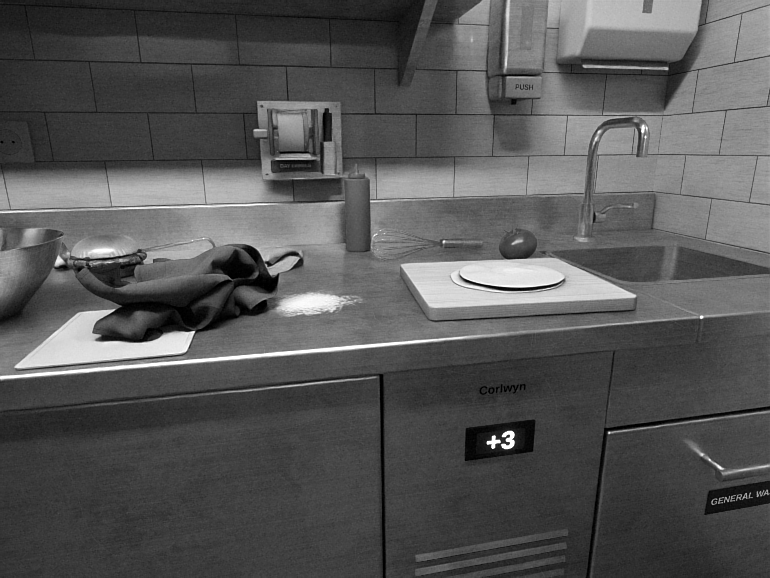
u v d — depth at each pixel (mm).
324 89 1126
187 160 1105
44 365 519
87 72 1023
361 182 1051
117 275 650
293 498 619
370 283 837
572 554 749
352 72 1128
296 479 613
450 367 622
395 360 586
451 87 1182
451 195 1252
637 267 1142
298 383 582
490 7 1137
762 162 1048
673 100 1275
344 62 1119
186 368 536
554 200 1281
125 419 549
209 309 618
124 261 862
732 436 748
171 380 536
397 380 611
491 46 1144
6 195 1051
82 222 1067
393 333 610
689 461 743
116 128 1060
